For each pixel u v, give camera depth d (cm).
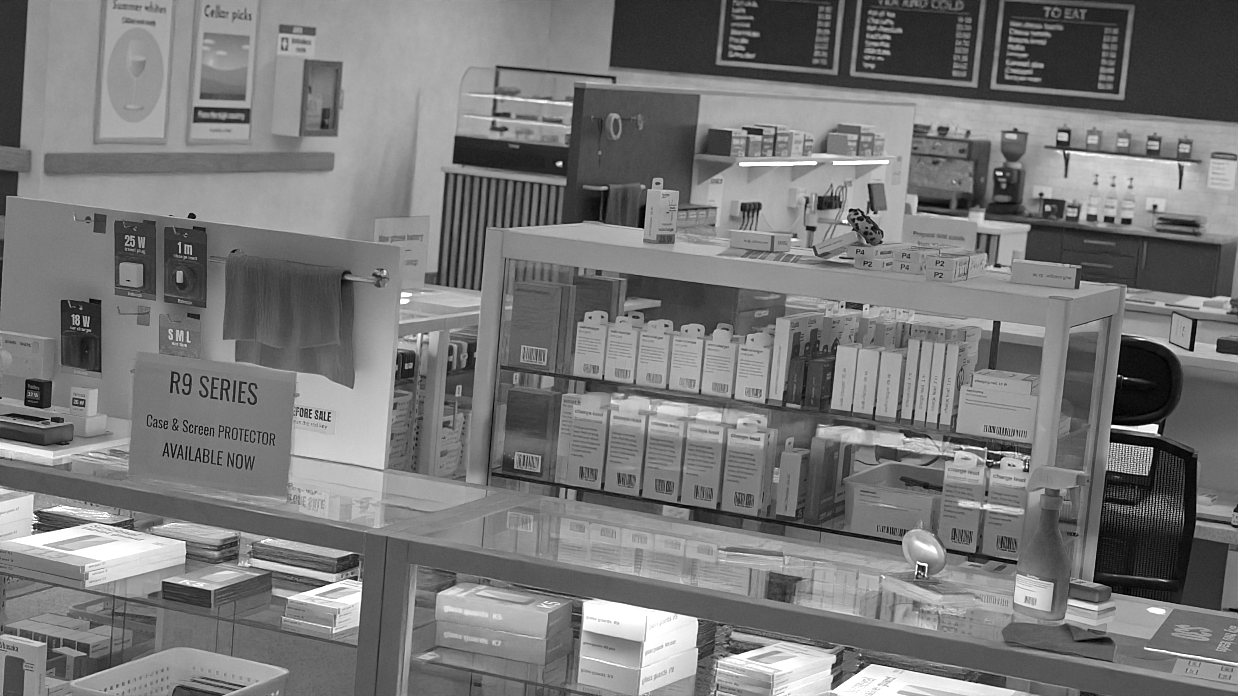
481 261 1498.3
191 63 1323.4
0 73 1220.7
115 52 1257.3
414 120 1564.7
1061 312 416.4
